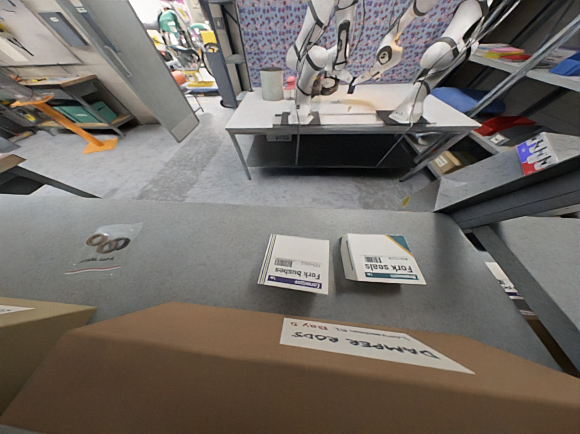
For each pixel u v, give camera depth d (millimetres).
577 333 186
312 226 289
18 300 218
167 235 288
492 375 106
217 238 280
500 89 1055
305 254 199
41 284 240
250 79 1564
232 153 2040
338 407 87
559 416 83
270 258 198
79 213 329
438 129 1003
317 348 120
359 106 1216
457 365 114
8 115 2411
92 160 2050
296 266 190
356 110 1169
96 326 124
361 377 94
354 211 307
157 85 1818
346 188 1560
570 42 1020
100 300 223
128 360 102
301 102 930
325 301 213
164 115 1946
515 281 240
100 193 1639
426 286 220
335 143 1710
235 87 2069
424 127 986
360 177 1656
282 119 1055
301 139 1791
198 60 3109
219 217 310
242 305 213
